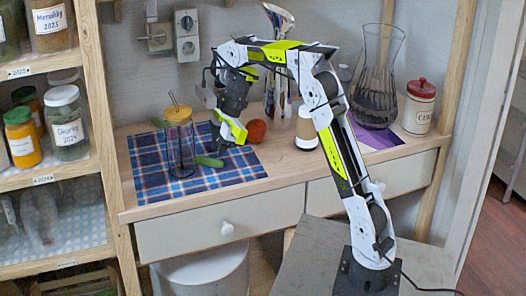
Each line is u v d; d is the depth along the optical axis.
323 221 1.086
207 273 1.200
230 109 1.058
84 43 0.793
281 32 1.167
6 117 0.888
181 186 1.061
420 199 1.470
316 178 1.137
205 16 1.257
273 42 0.963
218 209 1.073
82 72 1.199
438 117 1.264
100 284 1.372
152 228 1.030
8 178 0.908
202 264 1.220
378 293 0.876
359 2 1.410
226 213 1.087
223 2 1.257
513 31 1.057
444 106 1.230
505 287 1.874
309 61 0.829
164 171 1.112
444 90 1.219
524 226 2.211
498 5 1.010
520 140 2.317
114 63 1.222
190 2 1.223
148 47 1.203
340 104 0.870
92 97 0.845
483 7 1.061
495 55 1.070
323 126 0.855
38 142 0.949
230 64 1.018
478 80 1.125
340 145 0.894
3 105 1.152
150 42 1.198
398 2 1.419
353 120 1.326
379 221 0.845
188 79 1.325
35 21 0.804
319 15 1.382
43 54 0.851
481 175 1.288
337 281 0.907
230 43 0.993
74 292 1.350
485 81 1.101
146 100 1.306
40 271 1.026
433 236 1.417
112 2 1.146
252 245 1.635
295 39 1.390
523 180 2.331
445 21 1.218
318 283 0.924
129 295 1.099
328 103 0.831
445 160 1.306
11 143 0.897
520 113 2.204
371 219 0.834
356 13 1.425
